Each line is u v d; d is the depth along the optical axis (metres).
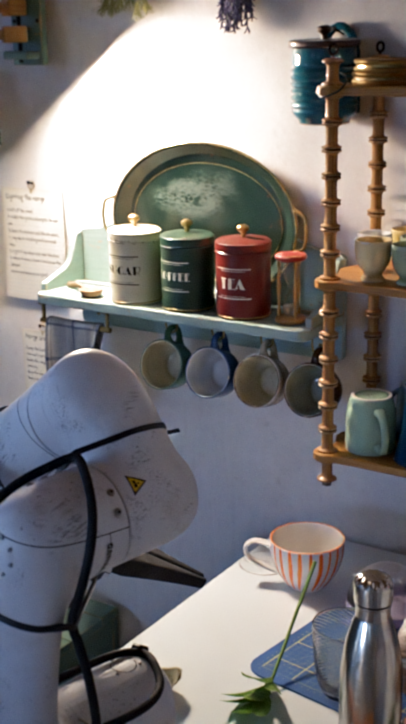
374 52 1.648
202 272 1.779
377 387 1.788
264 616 1.647
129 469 0.831
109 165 1.967
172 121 1.872
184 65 1.832
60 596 0.781
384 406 1.624
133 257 1.822
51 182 2.049
